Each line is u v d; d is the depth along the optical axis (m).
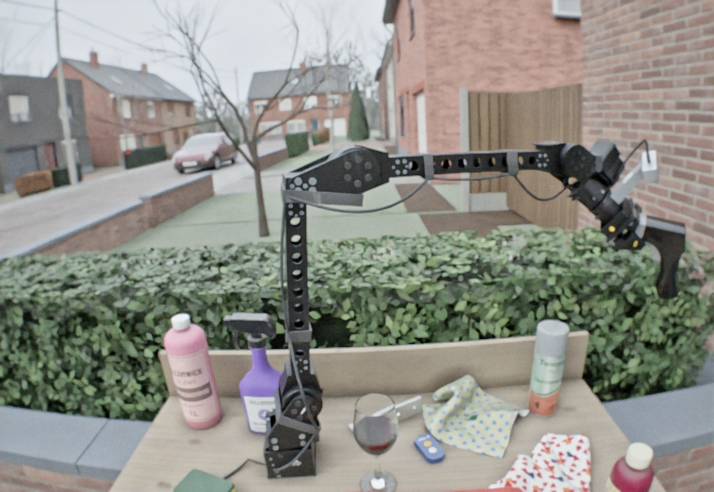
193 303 1.302
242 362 0.937
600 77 2.638
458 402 0.834
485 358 0.921
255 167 5.366
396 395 0.949
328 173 0.593
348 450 0.784
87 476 1.129
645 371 1.276
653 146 2.146
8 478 1.172
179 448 0.793
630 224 0.691
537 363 0.807
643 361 1.376
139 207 6.357
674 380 1.329
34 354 1.433
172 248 1.753
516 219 5.819
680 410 1.154
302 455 0.704
